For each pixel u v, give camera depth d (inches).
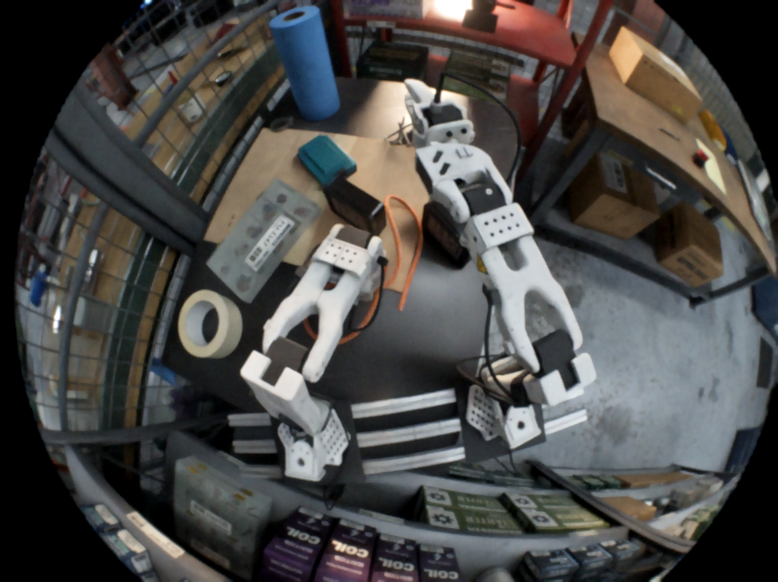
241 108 23.76
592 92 25.15
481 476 38.55
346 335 19.21
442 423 17.11
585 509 25.17
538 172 53.34
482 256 9.17
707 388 48.83
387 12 25.37
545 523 21.73
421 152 9.67
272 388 8.37
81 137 7.01
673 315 54.04
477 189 9.43
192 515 15.90
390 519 19.10
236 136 25.00
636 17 22.50
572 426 49.44
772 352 46.75
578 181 48.01
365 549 15.03
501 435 15.31
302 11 13.94
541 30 26.13
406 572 13.48
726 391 47.72
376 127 23.15
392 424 17.88
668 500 26.33
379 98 24.08
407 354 18.90
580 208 47.15
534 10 28.19
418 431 17.14
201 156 21.35
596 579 12.82
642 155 26.27
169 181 16.70
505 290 8.86
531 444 16.40
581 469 43.93
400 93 24.23
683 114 23.67
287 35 14.20
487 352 9.04
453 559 16.08
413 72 34.51
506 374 12.62
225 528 15.73
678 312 54.17
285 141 22.84
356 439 16.71
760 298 46.60
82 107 5.77
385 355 18.90
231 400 18.14
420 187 21.46
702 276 42.53
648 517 21.69
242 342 19.10
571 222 50.67
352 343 19.09
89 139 7.78
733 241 59.58
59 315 19.10
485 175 9.83
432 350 18.95
